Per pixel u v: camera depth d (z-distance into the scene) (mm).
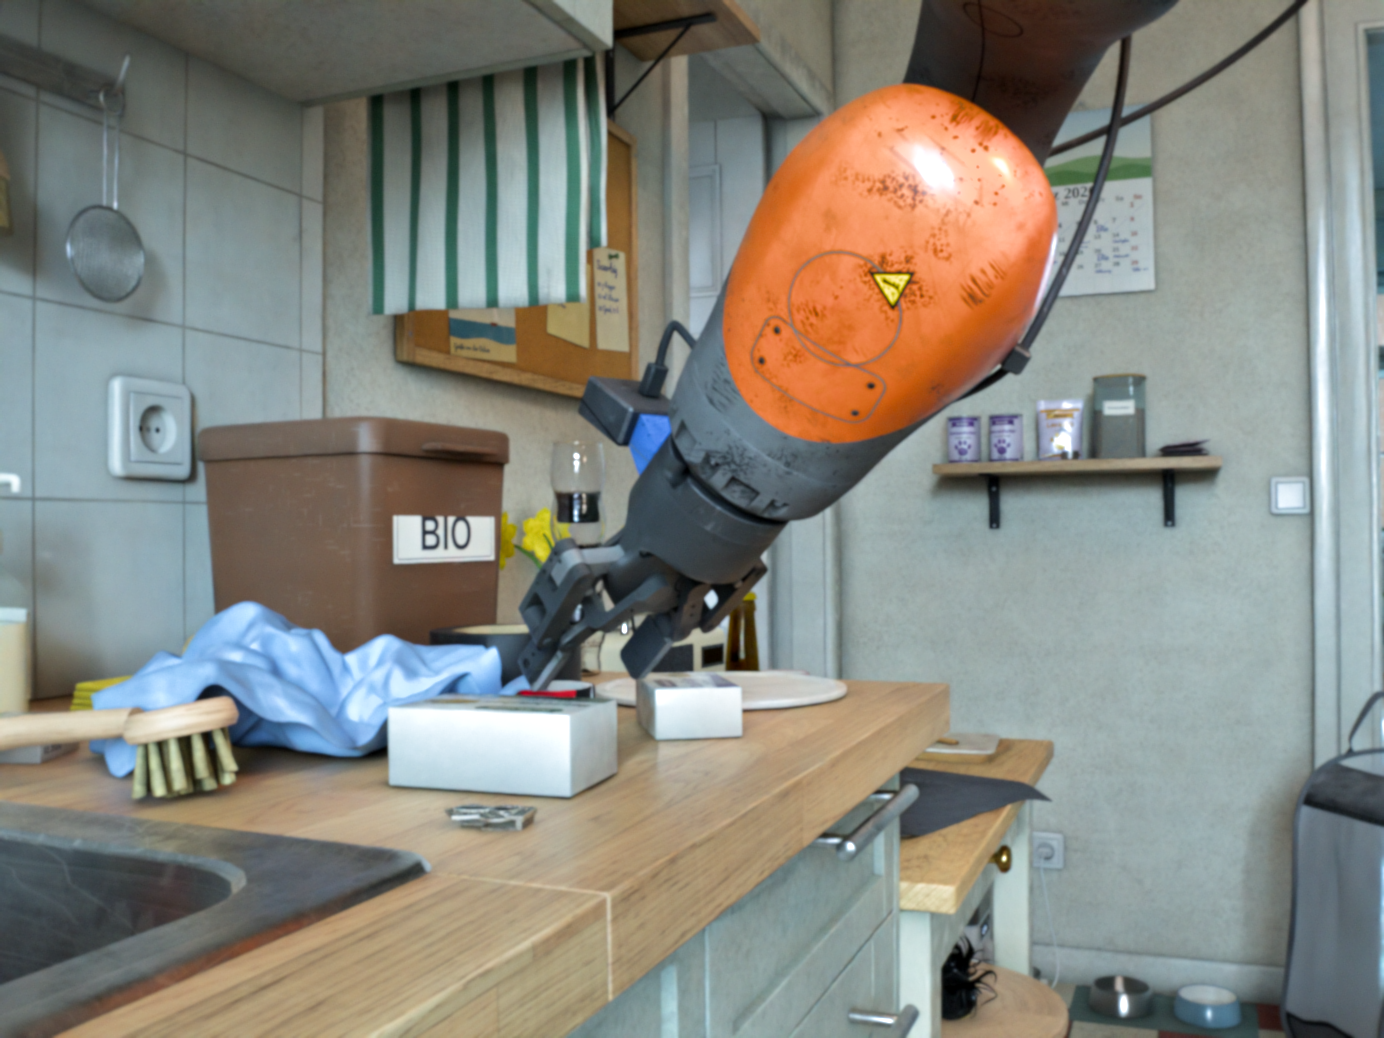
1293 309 2591
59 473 916
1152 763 2697
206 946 341
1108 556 2736
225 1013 302
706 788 576
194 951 337
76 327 931
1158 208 2696
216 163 1070
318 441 922
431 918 381
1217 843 2644
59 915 468
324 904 384
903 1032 797
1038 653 2793
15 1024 283
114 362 965
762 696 870
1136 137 2706
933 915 1041
